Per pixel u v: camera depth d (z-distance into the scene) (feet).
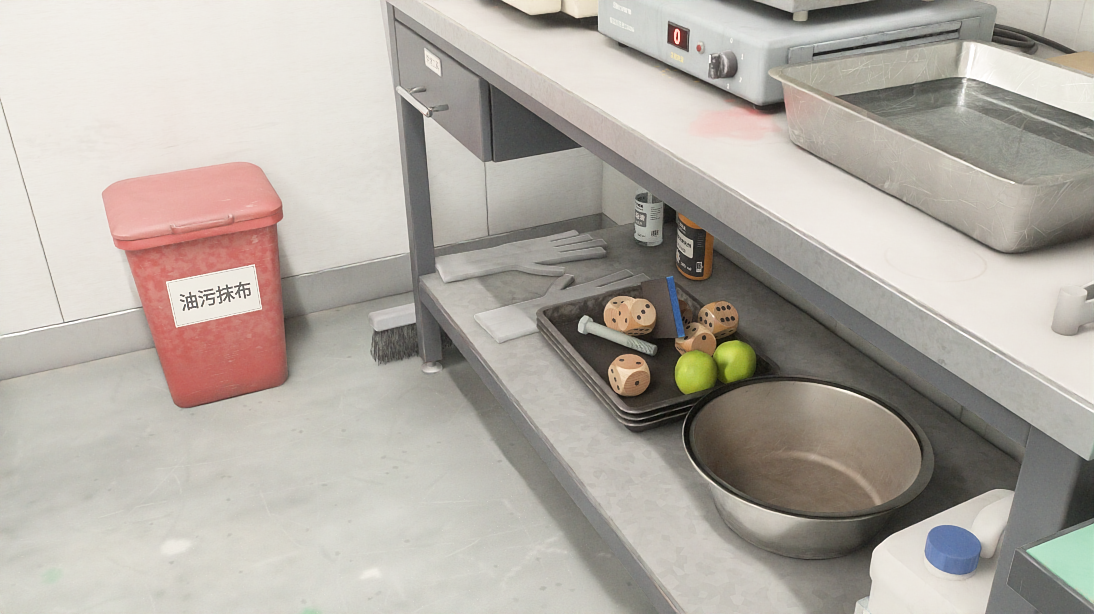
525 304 6.271
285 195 7.405
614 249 7.012
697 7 3.907
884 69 3.444
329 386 6.987
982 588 3.128
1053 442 2.197
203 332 6.543
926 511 4.612
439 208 7.969
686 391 5.209
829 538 4.213
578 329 5.797
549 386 5.545
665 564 4.342
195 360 6.617
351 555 5.536
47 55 6.385
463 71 5.038
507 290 6.518
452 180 7.912
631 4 4.160
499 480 6.071
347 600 5.249
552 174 8.263
